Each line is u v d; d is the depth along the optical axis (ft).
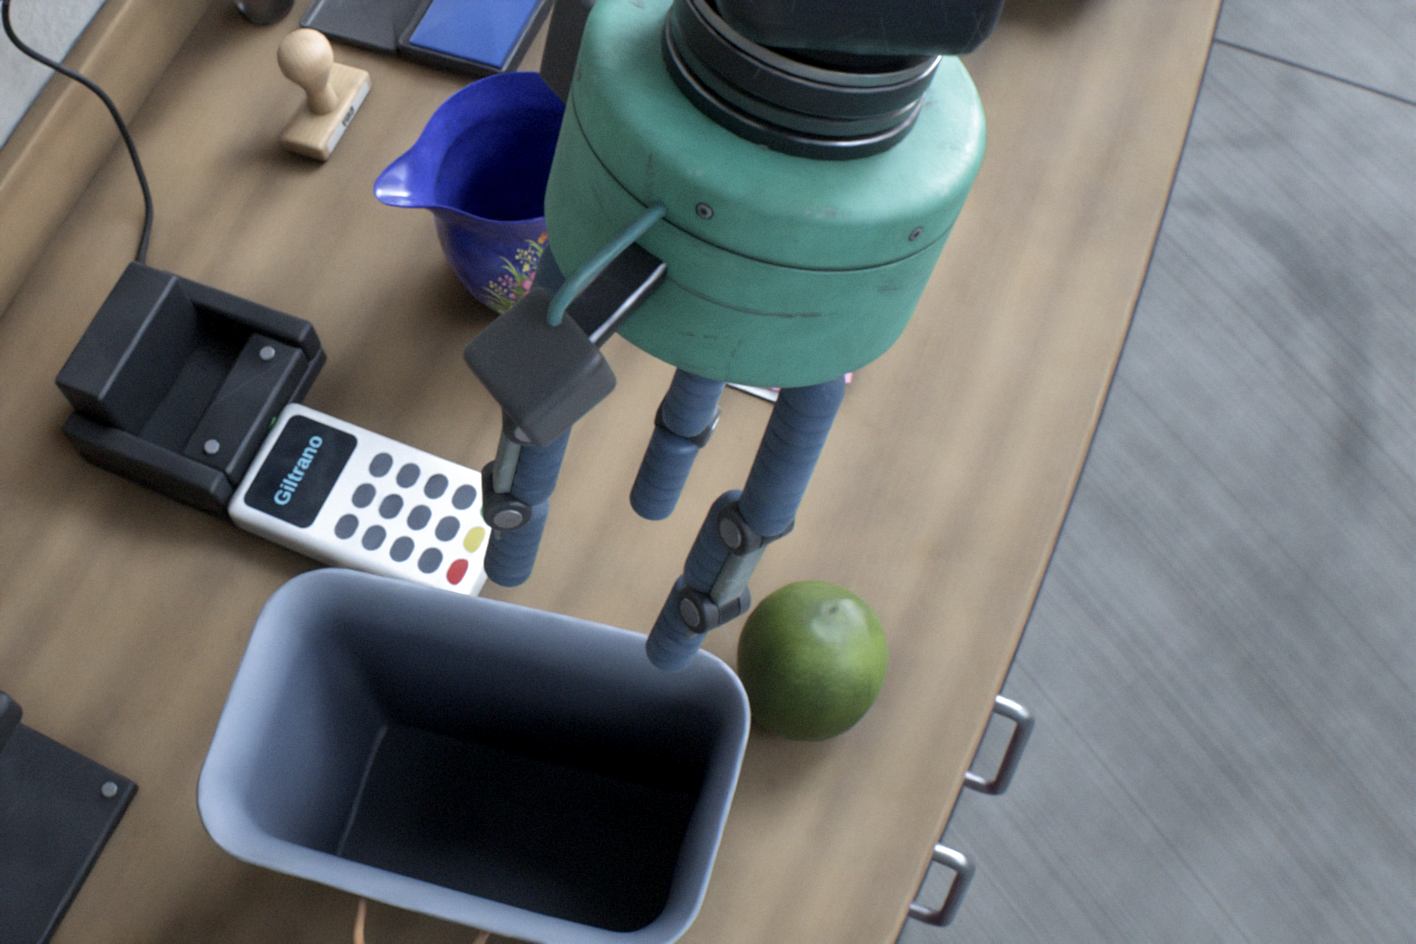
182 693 2.936
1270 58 6.246
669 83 1.292
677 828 2.586
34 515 3.191
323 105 3.390
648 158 1.255
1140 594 5.399
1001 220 2.963
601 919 2.547
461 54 3.410
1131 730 5.186
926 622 2.649
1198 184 6.074
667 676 2.290
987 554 2.675
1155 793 5.061
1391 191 5.818
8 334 3.416
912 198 1.230
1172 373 5.745
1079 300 2.845
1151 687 5.235
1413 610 5.062
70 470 3.220
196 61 3.646
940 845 2.836
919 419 2.824
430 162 2.902
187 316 3.162
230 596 3.005
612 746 2.528
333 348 3.202
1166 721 5.164
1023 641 5.444
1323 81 6.128
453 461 3.022
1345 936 4.633
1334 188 5.897
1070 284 2.865
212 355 3.204
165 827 2.822
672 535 2.845
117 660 2.999
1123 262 2.856
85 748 2.931
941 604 2.656
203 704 2.916
